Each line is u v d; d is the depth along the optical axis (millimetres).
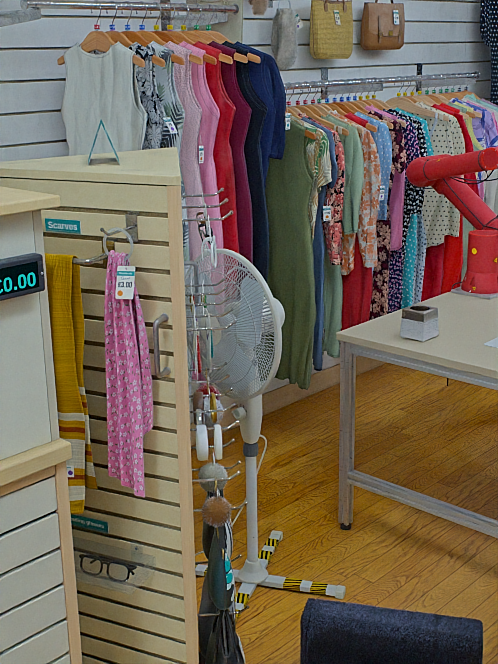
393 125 3679
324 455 3774
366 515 3284
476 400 4328
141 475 1859
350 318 3838
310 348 3542
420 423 4076
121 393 1810
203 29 3336
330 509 3332
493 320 3100
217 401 2230
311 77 4015
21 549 1642
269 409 4219
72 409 1863
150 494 1940
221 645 2120
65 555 1714
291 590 2838
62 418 1869
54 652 1744
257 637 2615
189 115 2922
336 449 3828
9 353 1561
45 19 3010
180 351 1809
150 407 1842
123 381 1808
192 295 2123
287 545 3096
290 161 3389
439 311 3217
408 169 3586
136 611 2046
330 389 4501
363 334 2975
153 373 1853
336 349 3759
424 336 2878
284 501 3397
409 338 2926
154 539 1968
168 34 2953
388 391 4461
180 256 1755
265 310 2610
